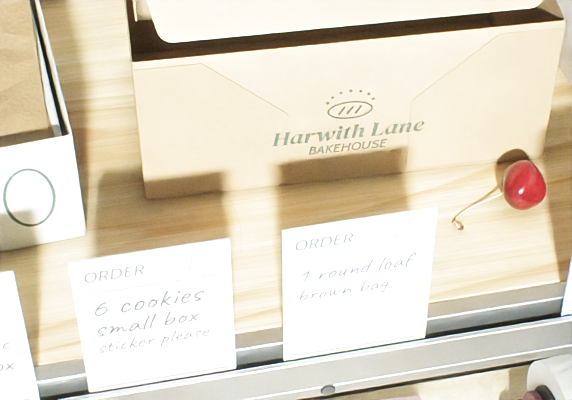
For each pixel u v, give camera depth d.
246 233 0.774
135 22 0.859
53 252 0.765
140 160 0.814
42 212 0.751
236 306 0.738
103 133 0.830
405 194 0.795
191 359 0.710
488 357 0.751
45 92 0.768
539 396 1.168
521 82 0.770
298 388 0.736
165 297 0.674
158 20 0.706
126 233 0.775
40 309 0.737
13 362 0.684
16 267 0.757
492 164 0.812
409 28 0.892
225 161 0.778
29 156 0.721
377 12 0.719
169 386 0.713
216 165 0.779
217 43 0.880
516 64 0.760
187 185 0.787
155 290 0.669
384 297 0.707
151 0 0.702
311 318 0.707
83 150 0.820
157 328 0.688
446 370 0.751
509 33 0.744
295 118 0.765
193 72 0.730
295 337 0.715
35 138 0.740
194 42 0.877
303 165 0.791
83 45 0.886
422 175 0.806
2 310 0.657
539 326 0.740
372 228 0.670
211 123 0.757
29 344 0.721
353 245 0.675
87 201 0.792
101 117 0.840
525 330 0.740
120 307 0.672
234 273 0.754
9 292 0.650
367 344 0.731
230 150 0.773
